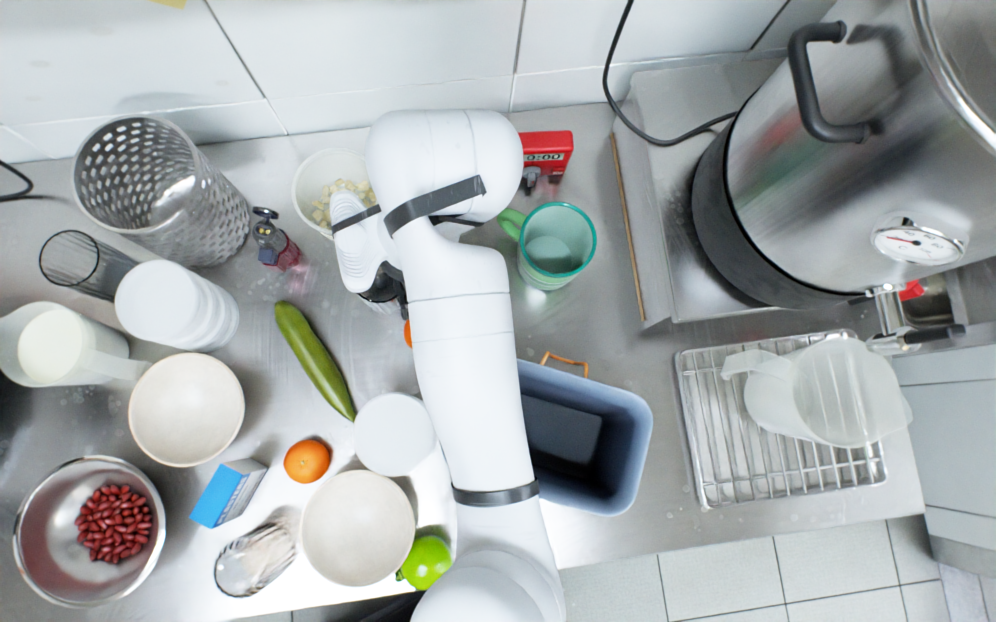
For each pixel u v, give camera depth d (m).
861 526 1.627
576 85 0.838
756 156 0.560
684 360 0.831
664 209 0.733
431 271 0.407
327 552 0.750
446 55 0.729
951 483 1.532
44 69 0.657
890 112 0.398
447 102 0.838
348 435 0.801
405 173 0.398
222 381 0.782
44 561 0.723
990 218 0.405
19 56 0.631
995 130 0.348
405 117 0.408
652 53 0.785
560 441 0.808
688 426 0.809
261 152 0.851
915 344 0.562
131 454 0.786
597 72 0.812
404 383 0.814
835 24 0.424
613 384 0.826
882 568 1.614
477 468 0.438
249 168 0.847
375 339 0.821
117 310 0.811
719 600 1.584
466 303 0.405
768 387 0.730
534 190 0.860
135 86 0.707
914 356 1.602
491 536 0.454
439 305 0.406
